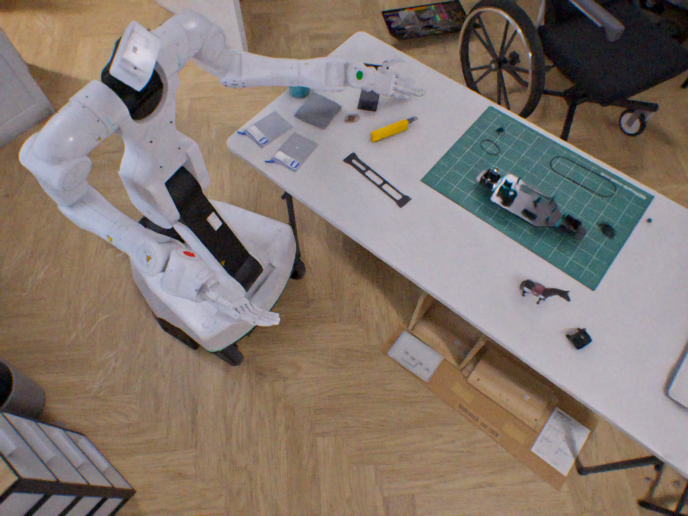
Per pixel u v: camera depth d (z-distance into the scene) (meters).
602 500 1.785
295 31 2.977
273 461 1.850
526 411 1.901
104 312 2.132
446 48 2.903
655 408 1.219
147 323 2.108
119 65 0.952
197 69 2.827
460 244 1.438
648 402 1.226
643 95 2.723
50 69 2.832
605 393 1.237
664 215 1.483
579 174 1.552
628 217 1.477
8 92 2.399
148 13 3.060
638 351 1.287
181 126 2.626
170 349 2.054
